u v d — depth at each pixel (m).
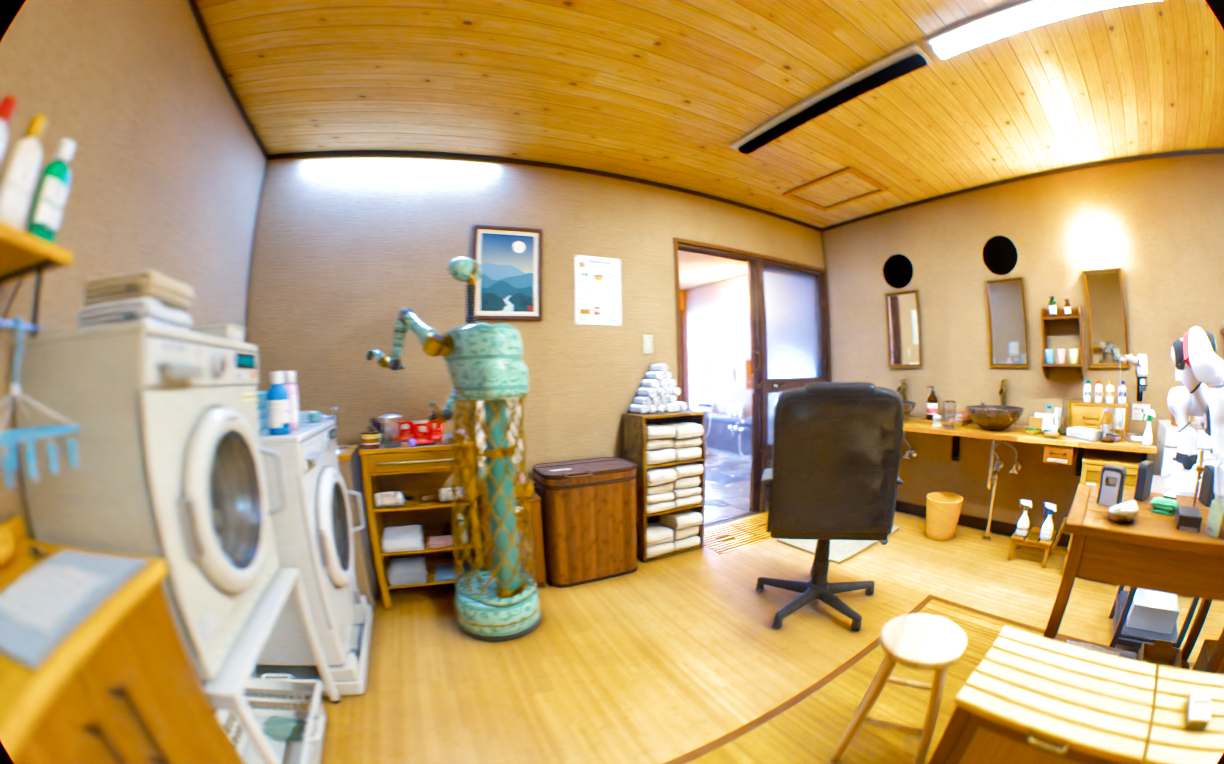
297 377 1.840
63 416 0.307
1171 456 0.765
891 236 2.844
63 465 0.303
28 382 0.242
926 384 2.685
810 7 1.010
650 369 2.697
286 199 1.741
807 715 1.056
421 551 1.850
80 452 0.332
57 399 0.297
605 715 1.167
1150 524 0.441
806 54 1.288
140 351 0.410
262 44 0.867
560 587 2.140
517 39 1.264
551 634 1.681
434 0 0.969
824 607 1.735
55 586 0.164
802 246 3.373
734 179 2.628
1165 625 0.408
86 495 0.334
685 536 2.578
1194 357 0.387
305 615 1.016
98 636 0.178
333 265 1.900
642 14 1.157
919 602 1.582
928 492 2.652
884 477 1.410
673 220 2.791
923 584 1.736
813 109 1.625
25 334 0.247
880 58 1.194
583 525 2.179
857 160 2.144
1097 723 0.251
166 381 0.487
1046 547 1.476
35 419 0.256
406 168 2.034
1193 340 0.395
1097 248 1.299
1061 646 0.531
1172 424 0.816
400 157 2.012
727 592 2.013
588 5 1.104
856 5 0.936
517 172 2.317
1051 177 1.532
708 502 3.623
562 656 1.517
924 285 2.635
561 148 2.215
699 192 2.873
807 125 1.852
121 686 0.173
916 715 0.899
